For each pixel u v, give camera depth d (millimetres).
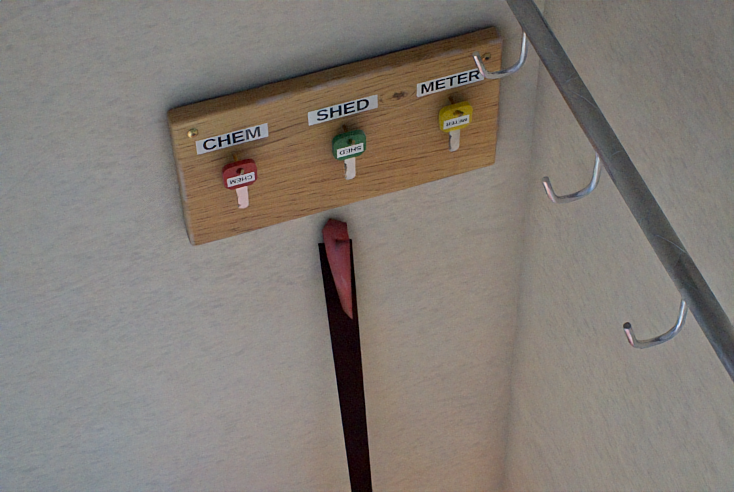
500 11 1163
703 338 1045
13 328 1242
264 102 1121
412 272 1367
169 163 1163
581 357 1313
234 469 1505
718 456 1076
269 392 1429
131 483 1462
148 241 1219
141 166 1155
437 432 1582
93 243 1200
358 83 1139
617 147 938
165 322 1301
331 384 1453
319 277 1327
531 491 1593
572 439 1403
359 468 1476
